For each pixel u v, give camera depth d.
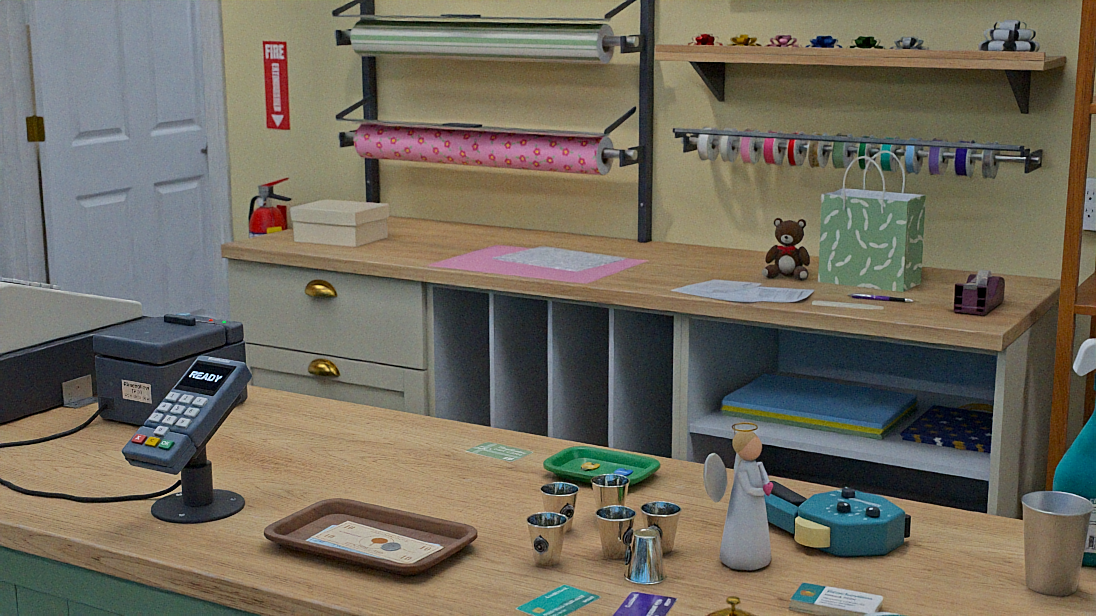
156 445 1.849
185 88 5.738
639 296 3.249
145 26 5.528
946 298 3.179
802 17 3.568
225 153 4.551
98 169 5.378
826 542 1.772
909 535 1.807
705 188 3.781
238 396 1.932
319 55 4.319
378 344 3.671
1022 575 1.716
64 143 5.224
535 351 3.708
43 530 1.863
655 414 3.601
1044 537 1.644
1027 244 3.403
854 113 3.548
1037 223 3.382
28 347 2.341
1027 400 3.127
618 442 3.440
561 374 3.502
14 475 2.068
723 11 3.666
